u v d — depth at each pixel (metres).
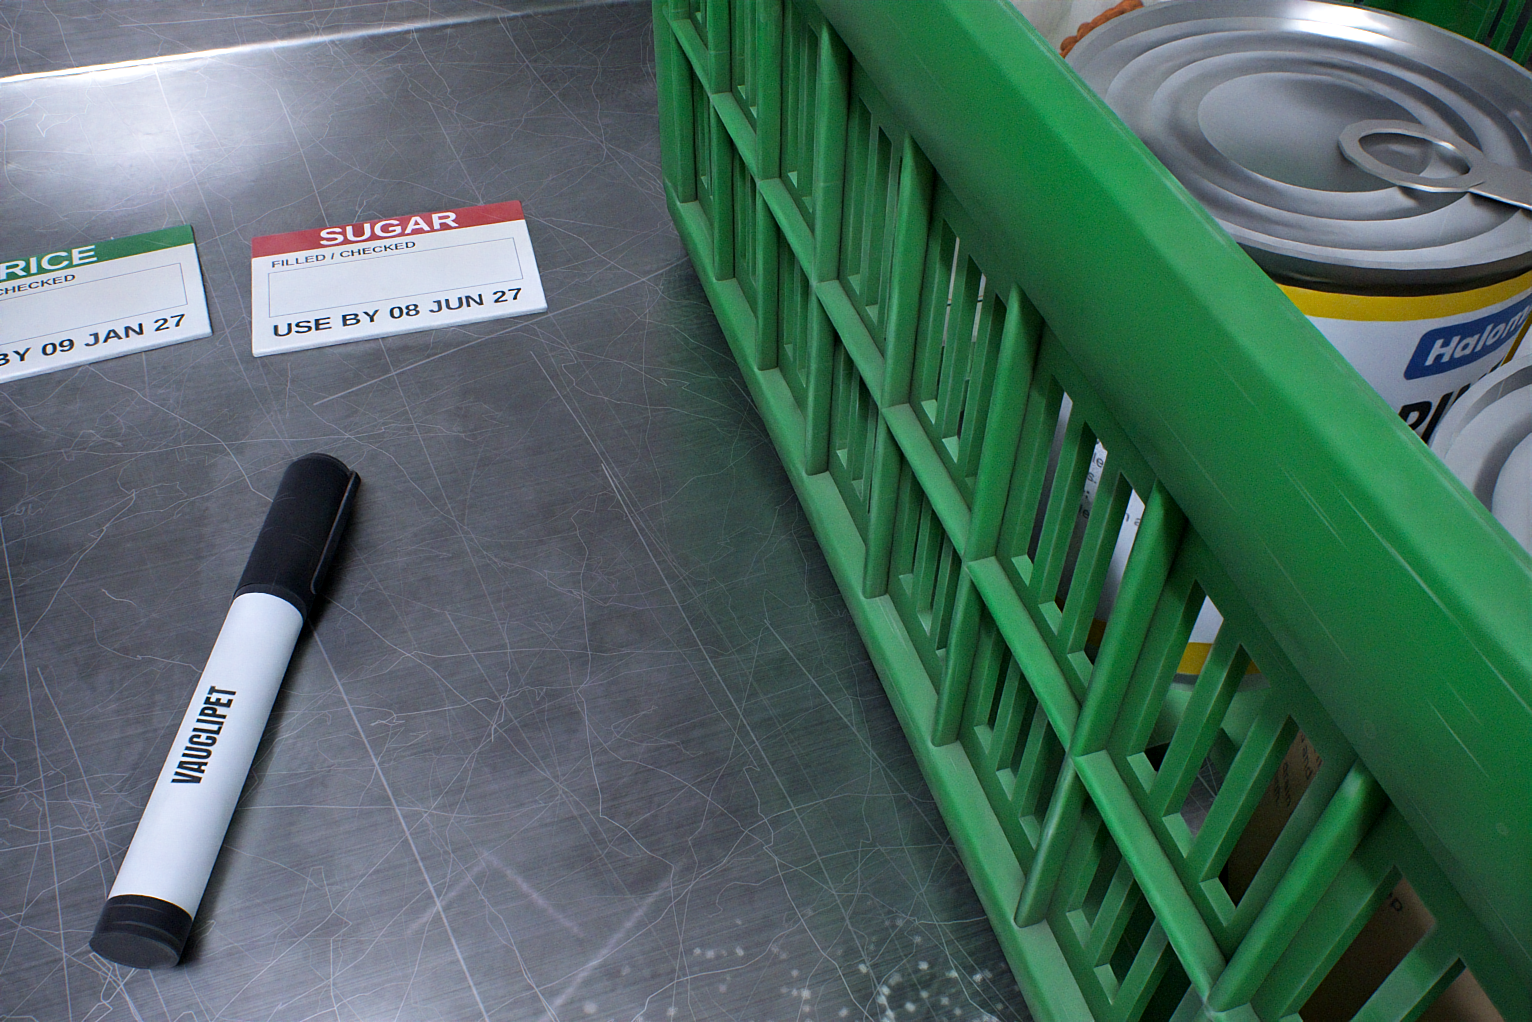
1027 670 0.214
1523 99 0.255
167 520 0.347
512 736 0.302
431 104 0.494
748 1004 0.260
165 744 0.299
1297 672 0.149
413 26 0.533
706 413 0.378
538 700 0.309
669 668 0.316
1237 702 0.296
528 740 0.301
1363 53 0.269
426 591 0.331
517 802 0.290
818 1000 0.260
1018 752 0.287
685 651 0.319
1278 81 0.260
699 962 0.266
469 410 0.378
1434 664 0.116
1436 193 0.234
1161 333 0.148
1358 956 0.201
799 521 0.349
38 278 0.414
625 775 0.295
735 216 0.366
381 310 0.405
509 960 0.265
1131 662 0.185
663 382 0.387
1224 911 0.181
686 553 0.341
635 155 0.471
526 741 0.301
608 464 0.363
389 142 0.475
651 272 0.424
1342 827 0.138
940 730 0.268
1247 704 0.296
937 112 0.196
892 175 0.240
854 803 0.291
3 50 0.493
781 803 0.291
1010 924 0.247
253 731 0.290
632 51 0.524
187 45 0.512
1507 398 0.196
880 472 0.270
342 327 0.399
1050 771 0.283
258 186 0.455
